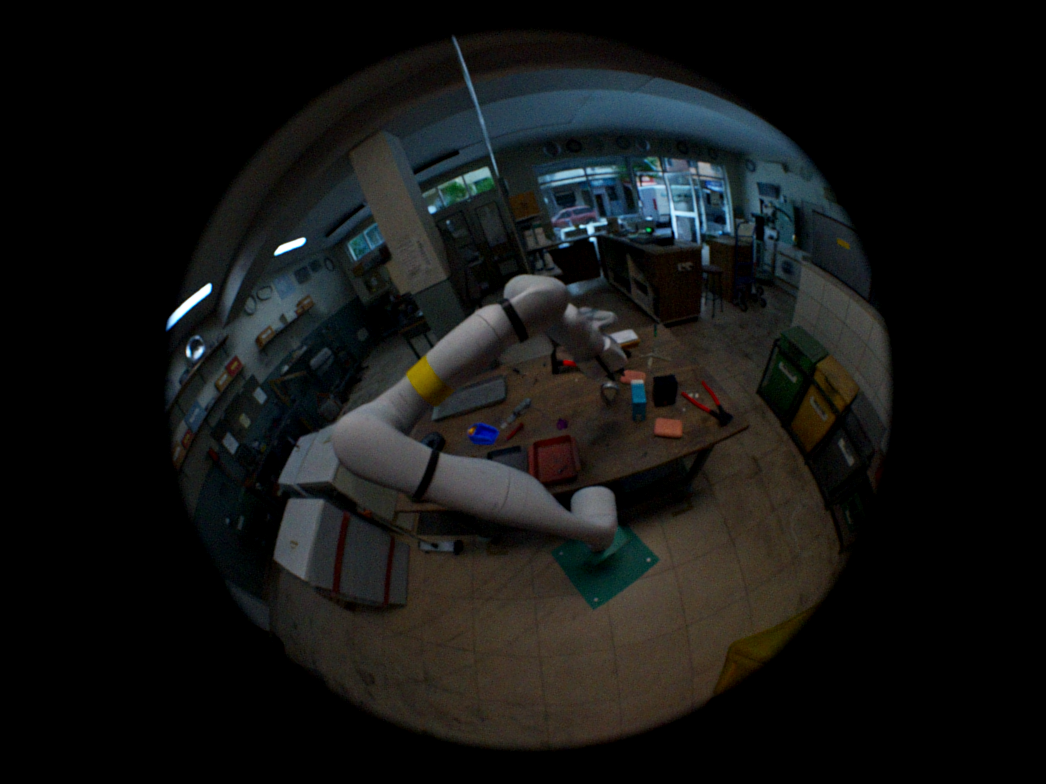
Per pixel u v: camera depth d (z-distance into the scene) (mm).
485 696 458
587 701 362
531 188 4040
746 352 1725
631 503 1011
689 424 637
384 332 5781
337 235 3580
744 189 3035
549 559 1161
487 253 5048
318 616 797
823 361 634
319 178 848
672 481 1007
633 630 681
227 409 1379
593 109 1675
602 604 857
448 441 917
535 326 318
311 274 3458
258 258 1085
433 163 2605
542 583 1055
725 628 426
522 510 305
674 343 927
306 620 699
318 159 673
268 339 2246
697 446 575
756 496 903
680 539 979
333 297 4245
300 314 3006
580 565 1073
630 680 418
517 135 2570
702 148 2631
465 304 2048
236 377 1632
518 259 5212
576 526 343
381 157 947
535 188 4043
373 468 229
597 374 528
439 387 297
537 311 304
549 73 545
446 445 903
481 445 851
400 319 5422
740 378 1564
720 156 2609
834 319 522
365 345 5338
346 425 217
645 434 674
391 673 518
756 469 1018
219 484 893
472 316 301
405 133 986
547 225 4675
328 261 3992
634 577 916
